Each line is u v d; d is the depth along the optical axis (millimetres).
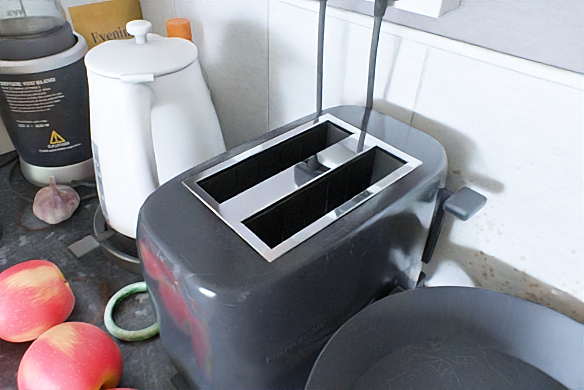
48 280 396
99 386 337
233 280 241
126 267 486
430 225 362
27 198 583
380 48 391
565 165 318
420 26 361
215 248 260
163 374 395
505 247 386
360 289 318
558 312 343
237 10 515
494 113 339
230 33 544
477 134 358
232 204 289
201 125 432
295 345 291
